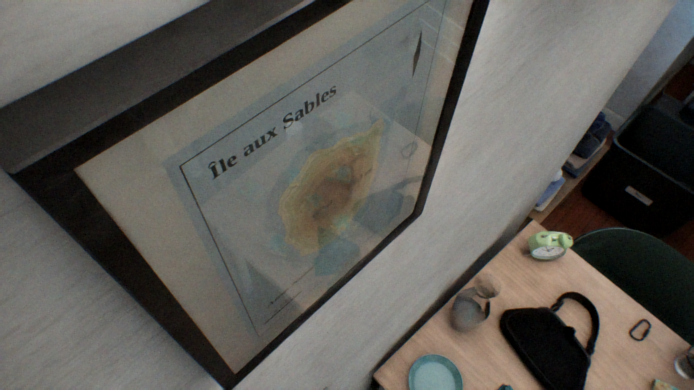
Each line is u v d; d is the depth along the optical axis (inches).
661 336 56.47
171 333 10.78
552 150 46.82
